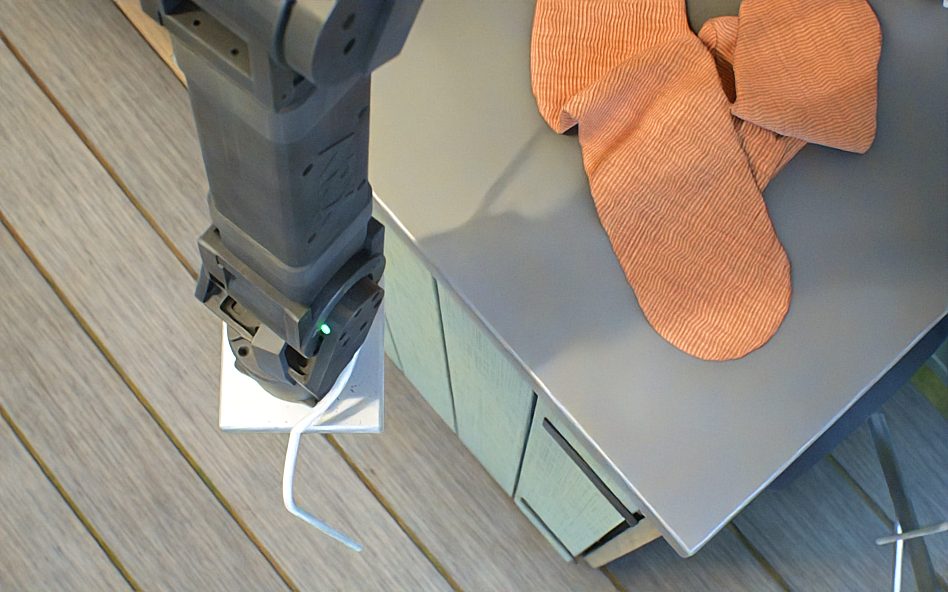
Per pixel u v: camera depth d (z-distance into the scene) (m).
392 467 1.565
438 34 0.780
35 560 1.538
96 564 1.537
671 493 0.713
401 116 0.767
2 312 1.614
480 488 1.558
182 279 1.623
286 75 0.385
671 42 0.753
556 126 0.758
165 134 1.671
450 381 1.199
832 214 0.751
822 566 1.533
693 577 1.531
